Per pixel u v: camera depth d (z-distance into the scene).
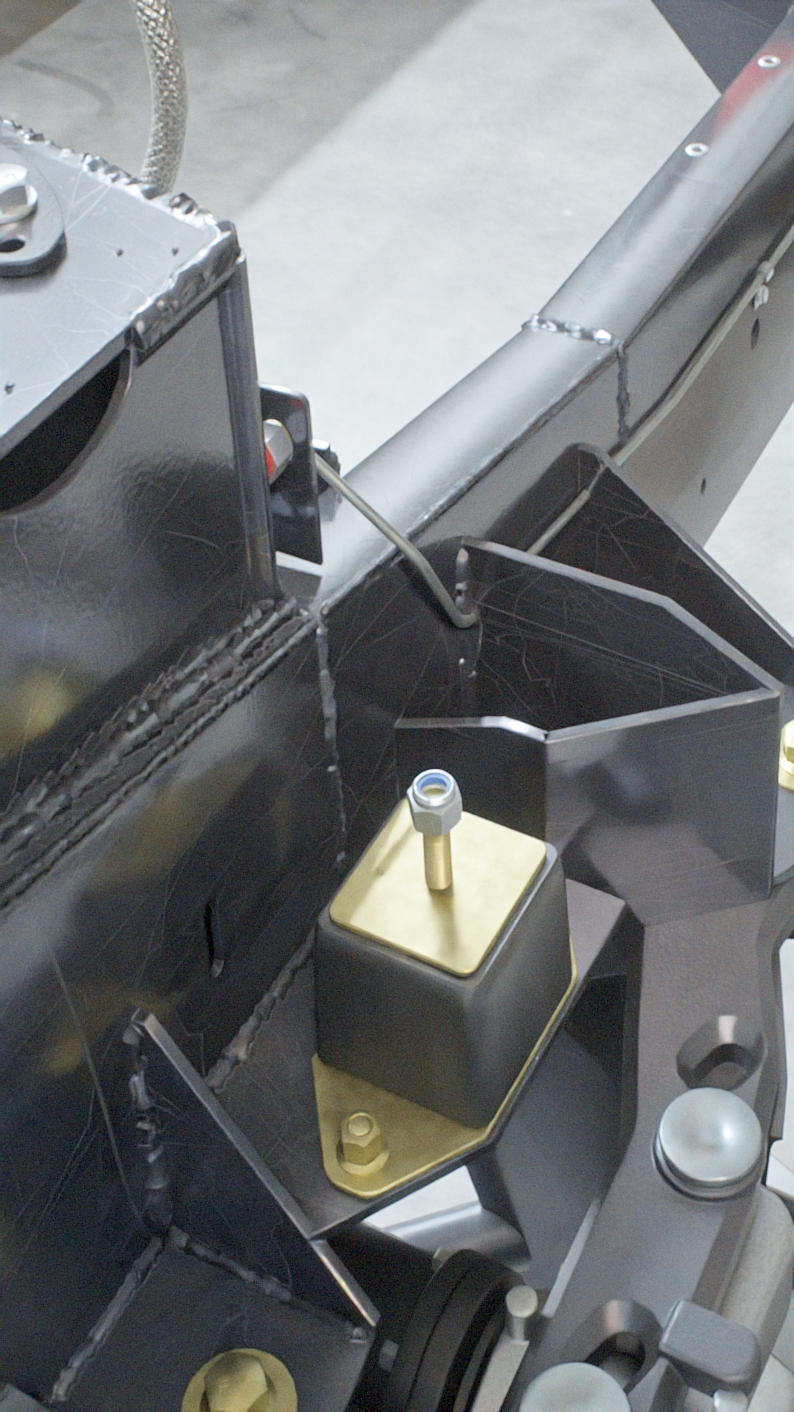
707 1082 1.040
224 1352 0.764
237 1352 0.746
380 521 0.847
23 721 0.688
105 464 0.699
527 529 0.981
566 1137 1.032
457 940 0.765
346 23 2.618
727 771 0.881
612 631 0.896
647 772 0.872
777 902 0.925
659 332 1.085
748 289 1.193
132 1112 0.762
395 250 2.181
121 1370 0.760
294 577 0.839
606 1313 0.777
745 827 0.900
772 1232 0.828
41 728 0.698
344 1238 0.836
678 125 2.357
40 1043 0.695
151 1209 0.791
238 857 0.793
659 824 0.888
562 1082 1.013
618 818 0.881
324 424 1.944
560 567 0.897
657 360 1.092
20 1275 0.716
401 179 2.298
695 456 1.182
